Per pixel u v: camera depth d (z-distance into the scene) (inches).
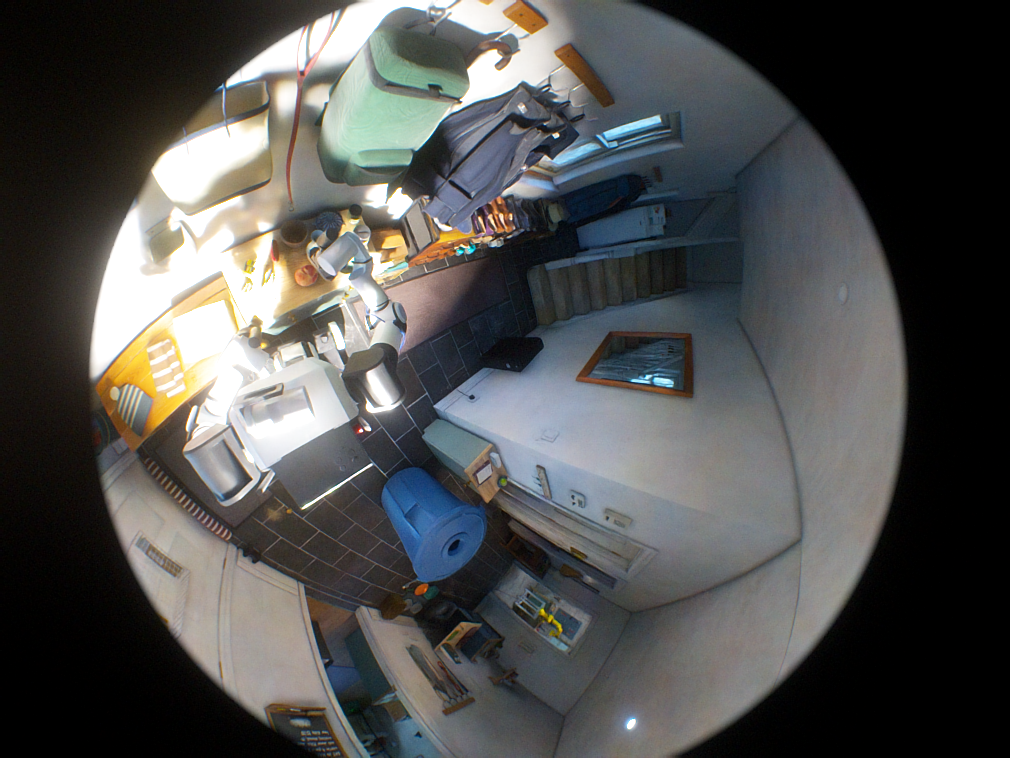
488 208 52.63
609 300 118.44
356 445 17.15
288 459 13.14
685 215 101.20
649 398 49.98
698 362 53.87
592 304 119.28
